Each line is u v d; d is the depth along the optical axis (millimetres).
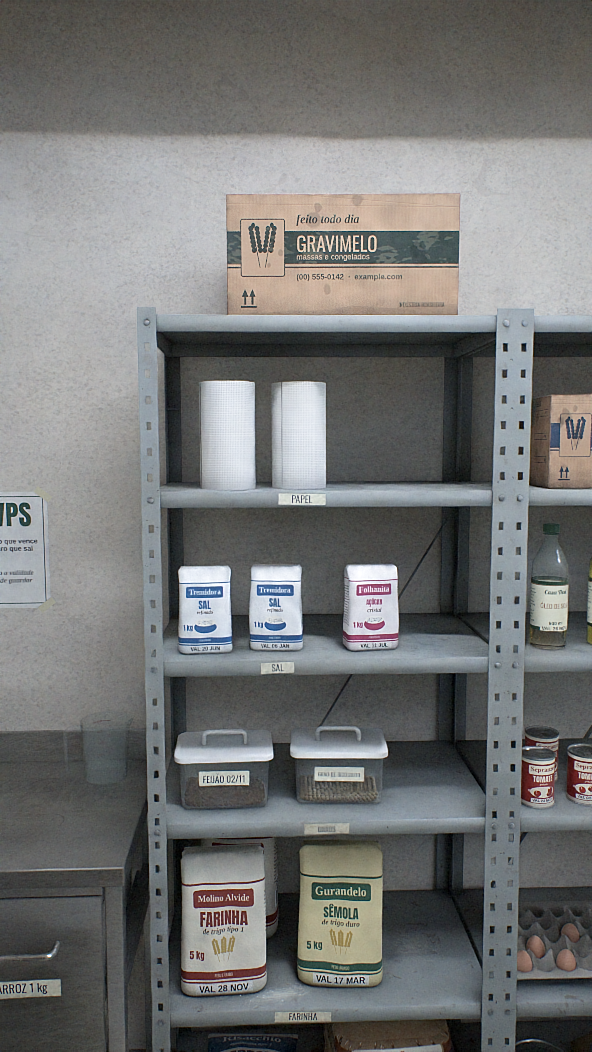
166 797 1736
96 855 1570
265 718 2068
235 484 1608
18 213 1915
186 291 1949
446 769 1882
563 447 1604
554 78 1931
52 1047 1570
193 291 1949
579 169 1956
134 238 1931
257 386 1979
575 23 1920
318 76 1909
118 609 2023
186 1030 2126
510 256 1971
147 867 2016
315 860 1725
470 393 1981
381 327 1527
